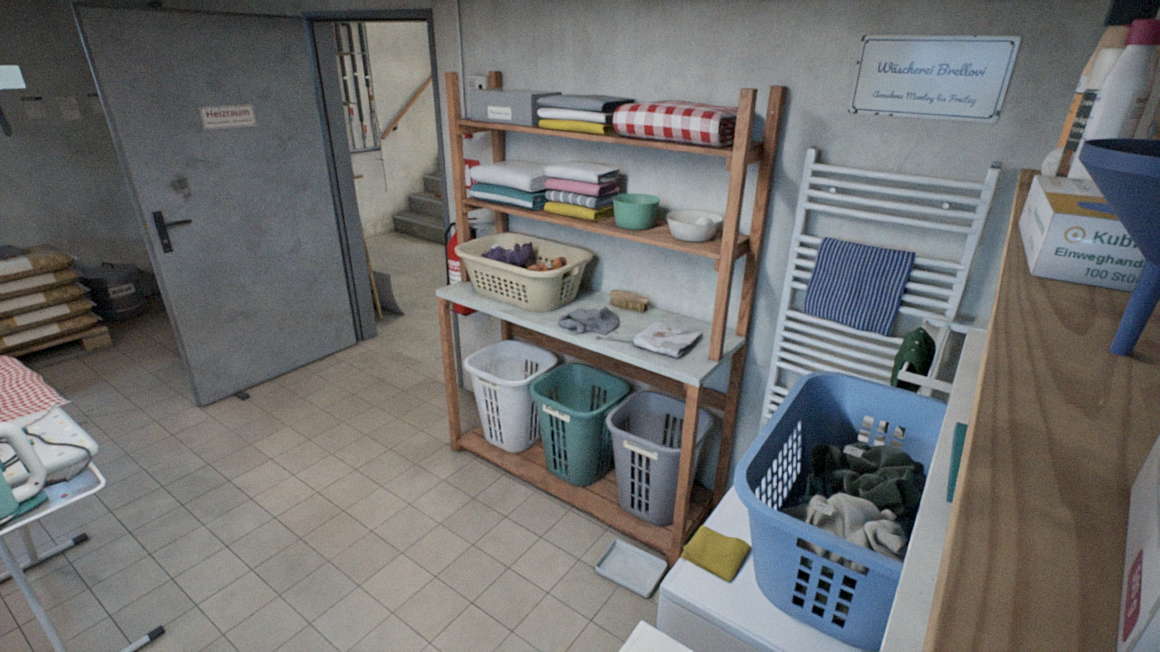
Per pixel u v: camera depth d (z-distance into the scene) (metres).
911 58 1.685
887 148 1.800
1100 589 0.218
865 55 1.748
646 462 2.465
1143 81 0.660
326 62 3.346
